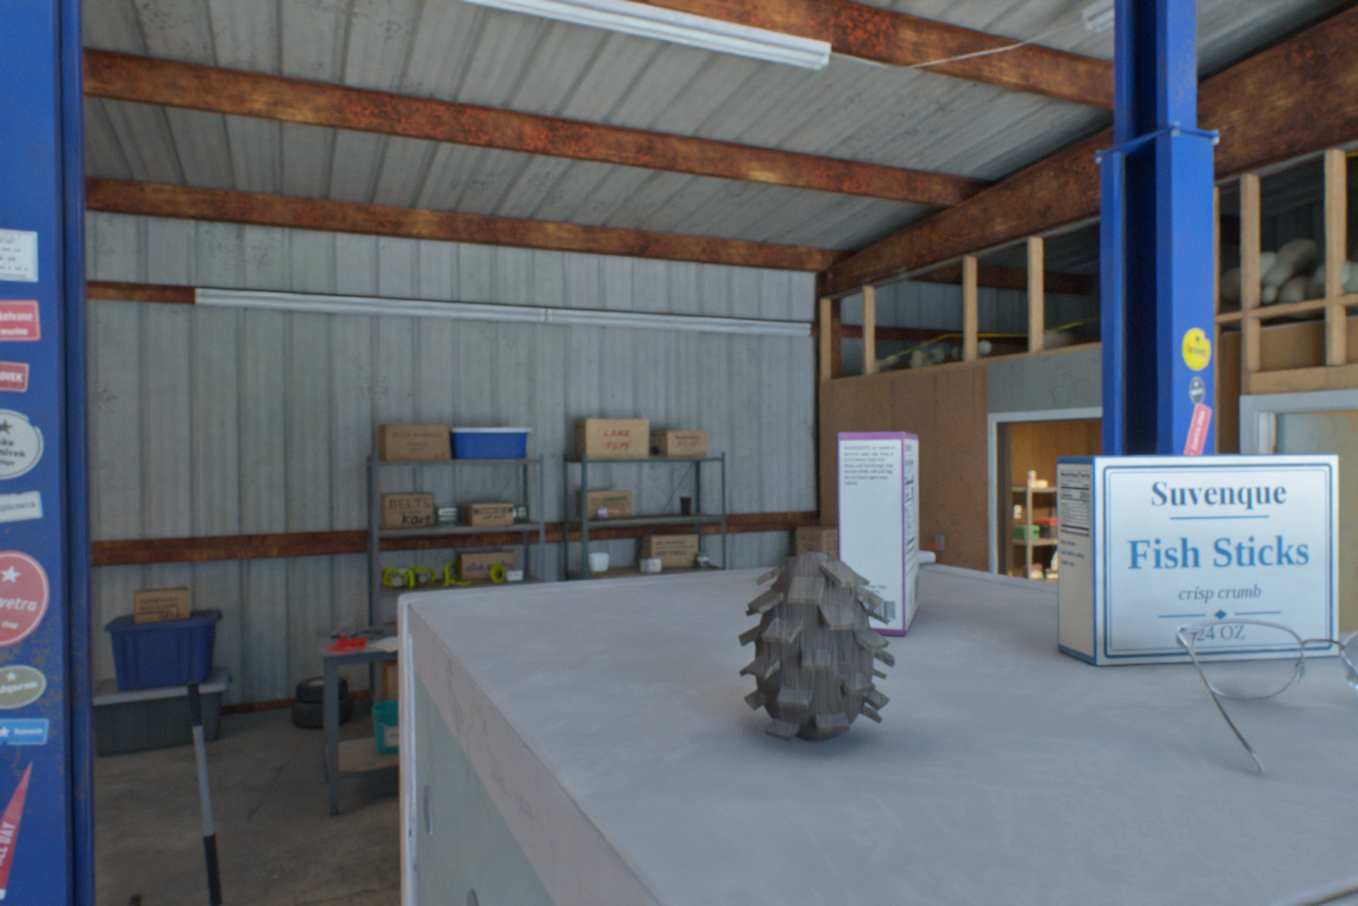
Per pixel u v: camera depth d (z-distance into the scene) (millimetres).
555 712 500
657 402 7714
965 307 6391
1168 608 597
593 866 348
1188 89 2812
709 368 7910
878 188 6336
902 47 4440
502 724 495
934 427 6693
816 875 305
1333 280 4147
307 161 5820
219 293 6076
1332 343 4154
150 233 6163
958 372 6447
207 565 6314
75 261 1762
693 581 1000
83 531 1774
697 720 483
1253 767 395
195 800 4762
